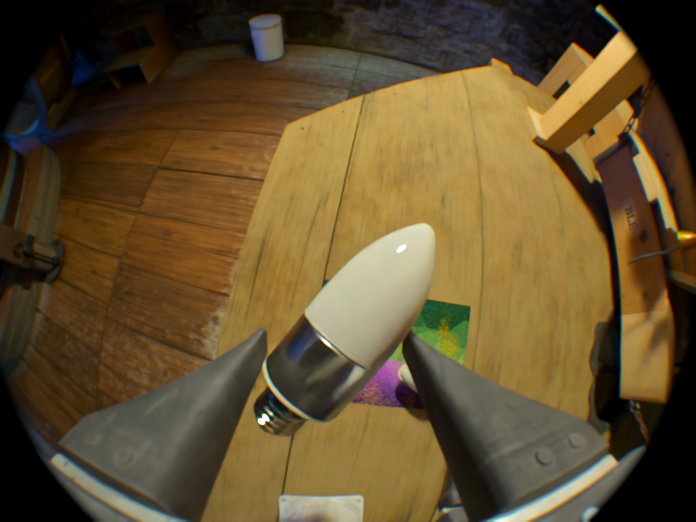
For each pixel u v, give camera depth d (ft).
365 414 0.987
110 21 2.947
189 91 3.940
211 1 3.242
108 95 3.919
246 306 1.076
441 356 0.270
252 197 3.382
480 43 3.598
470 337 1.116
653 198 0.697
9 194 1.891
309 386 0.275
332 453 0.923
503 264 1.238
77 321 2.588
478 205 1.323
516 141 1.538
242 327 1.049
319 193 1.253
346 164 1.314
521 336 1.135
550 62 3.204
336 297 0.303
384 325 0.284
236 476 0.841
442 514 0.357
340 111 1.426
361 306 0.287
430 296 1.156
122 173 3.337
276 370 0.295
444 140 1.436
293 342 0.305
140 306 2.824
